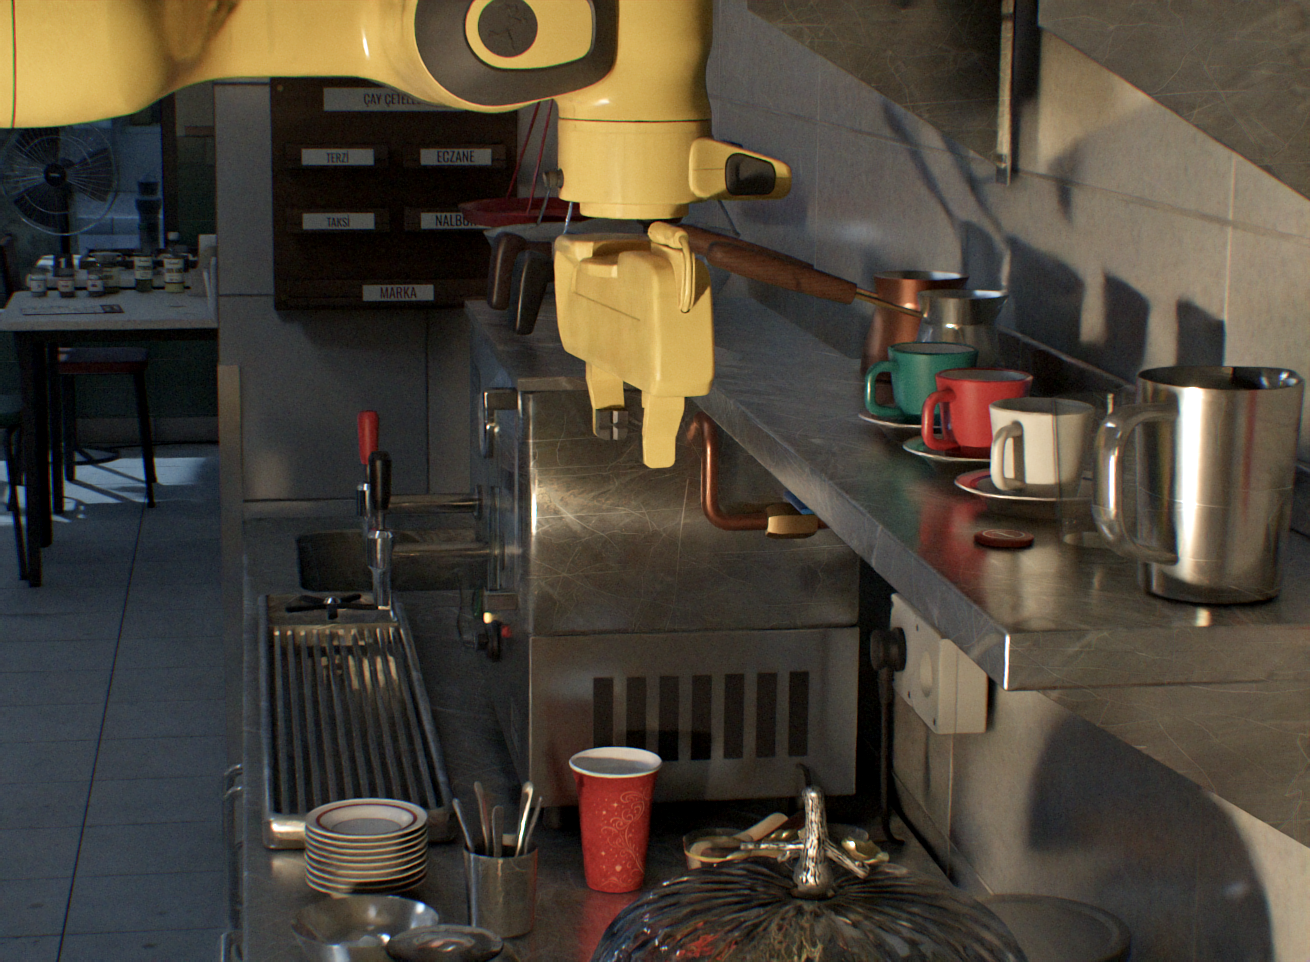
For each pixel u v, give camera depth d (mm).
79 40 1343
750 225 3178
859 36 2031
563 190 1483
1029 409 1562
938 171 2309
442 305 3774
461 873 2278
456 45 1407
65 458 8705
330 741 2561
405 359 3796
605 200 1461
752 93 3149
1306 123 1306
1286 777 1371
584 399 2298
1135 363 1805
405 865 2194
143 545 7734
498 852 2111
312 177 3711
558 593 2327
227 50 1477
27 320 7000
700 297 1423
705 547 2340
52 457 8142
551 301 2830
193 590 7168
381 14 1495
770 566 2352
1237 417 1283
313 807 2439
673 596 2344
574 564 2324
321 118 3698
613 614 2338
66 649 6524
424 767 2479
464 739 2682
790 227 2944
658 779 2378
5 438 7211
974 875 2238
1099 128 1872
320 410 3791
